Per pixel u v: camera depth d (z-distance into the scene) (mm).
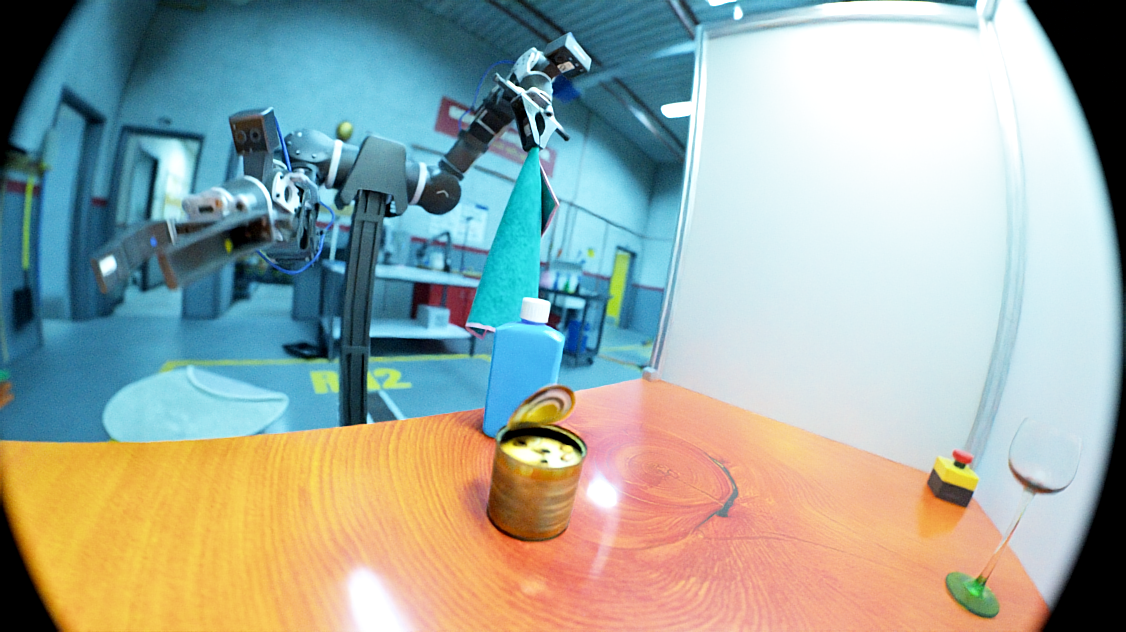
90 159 1196
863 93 443
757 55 603
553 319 4314
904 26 326
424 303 4451
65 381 778
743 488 345
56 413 579
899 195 426
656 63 3431
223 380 1593
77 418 667
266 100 2627
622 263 9089
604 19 3547
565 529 251
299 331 3187
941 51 282
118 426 812
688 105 5219
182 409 1189
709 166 731
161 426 991
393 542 199
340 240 3811
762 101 615
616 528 263
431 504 252
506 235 444
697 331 765
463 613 157
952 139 321
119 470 129
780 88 578
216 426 1201
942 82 304
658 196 8569
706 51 690
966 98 273
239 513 166
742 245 683
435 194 688
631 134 7179
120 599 58
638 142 7502
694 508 302
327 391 2015
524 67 459
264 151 227
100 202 1509
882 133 431
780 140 598
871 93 429
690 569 216
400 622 139
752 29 594
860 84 443
